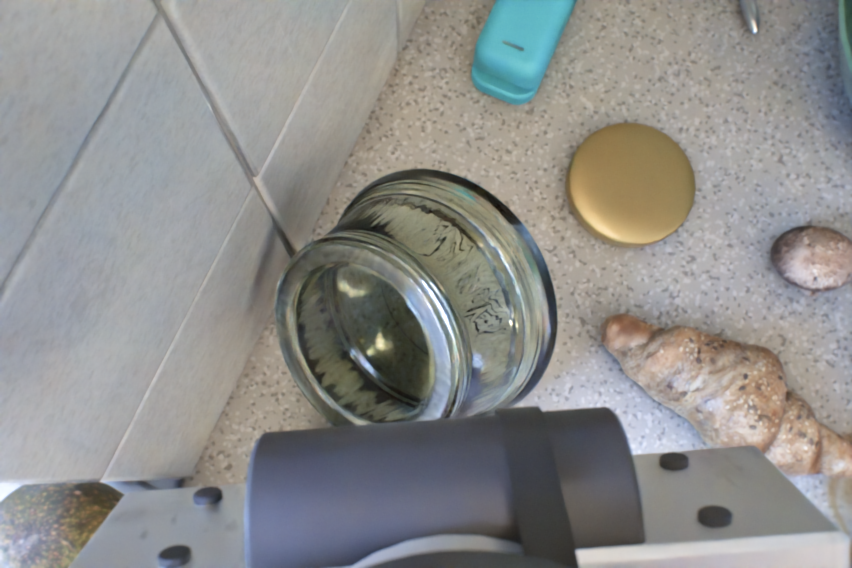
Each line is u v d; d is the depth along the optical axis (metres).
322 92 0.432
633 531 0.152
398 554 0.145
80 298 0.271
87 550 0.166
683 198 0.541
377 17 0.473
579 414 0.168
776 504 0.163
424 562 0.122
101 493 0.366
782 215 0.553
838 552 0.150
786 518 0.157
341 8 0.403
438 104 0.564
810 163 0.561
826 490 0.517
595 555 0.151
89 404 0.314
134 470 0.400
